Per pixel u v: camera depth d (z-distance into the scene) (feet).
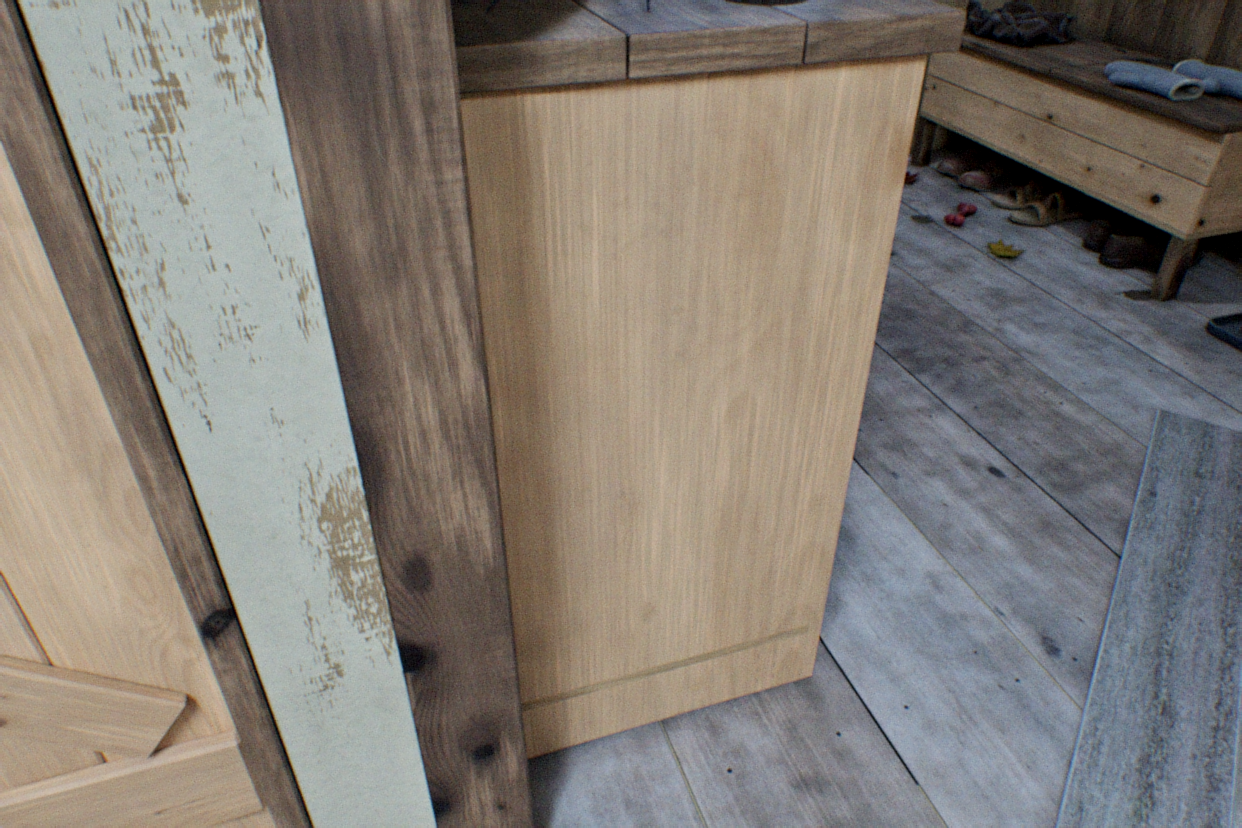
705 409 3.088
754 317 2.939
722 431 3.171
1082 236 8.536
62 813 2.789
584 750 3.886
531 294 2.622
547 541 3.184
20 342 2.043
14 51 1.512
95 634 2.544
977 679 4.205
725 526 3.449
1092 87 7.590
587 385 2.868
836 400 3.273
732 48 2.372
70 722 2.612
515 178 2.413
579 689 3.702
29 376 2.091
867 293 3.041
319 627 2.454
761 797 3.703
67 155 1.629
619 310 2.752
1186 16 8.046
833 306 3.024
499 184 2.407
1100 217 8.931
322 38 1.665
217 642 2.345
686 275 2.762
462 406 2.210
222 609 2.292
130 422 1.937
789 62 2.446
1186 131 6.905
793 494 3.477
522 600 3.306
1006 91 8.632
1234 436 5.787
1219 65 7.838
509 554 3.159
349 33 1.675
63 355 2.090
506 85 2.232
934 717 4.029
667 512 3.303
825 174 2.727
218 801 2.990
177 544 2.143
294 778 2.763
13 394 2.101
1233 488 5.345
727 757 3.859
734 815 3.637
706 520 3.396
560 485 3.061
